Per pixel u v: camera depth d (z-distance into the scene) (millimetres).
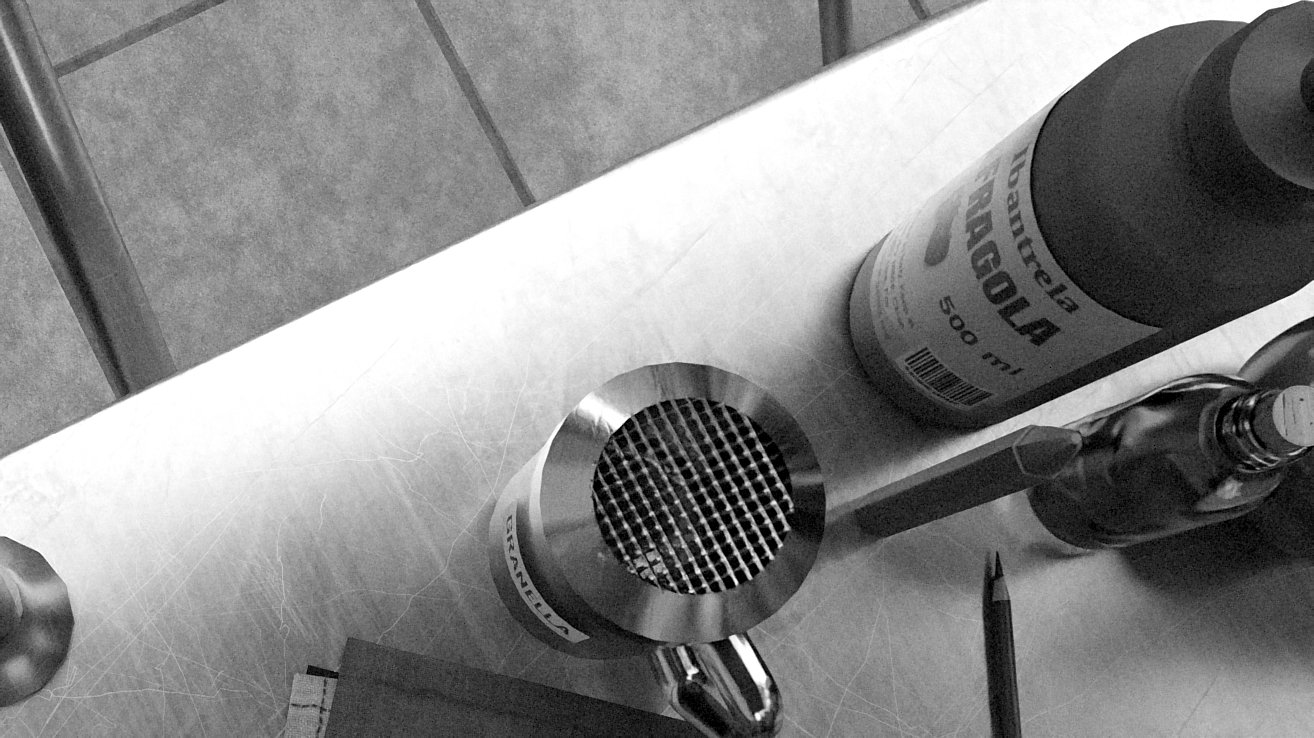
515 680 487
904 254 460
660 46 1478
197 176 1464
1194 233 357
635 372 412
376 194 1462
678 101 1472
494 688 486
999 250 406
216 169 1464
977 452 422
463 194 1462
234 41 1478
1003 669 487
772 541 439
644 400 405
